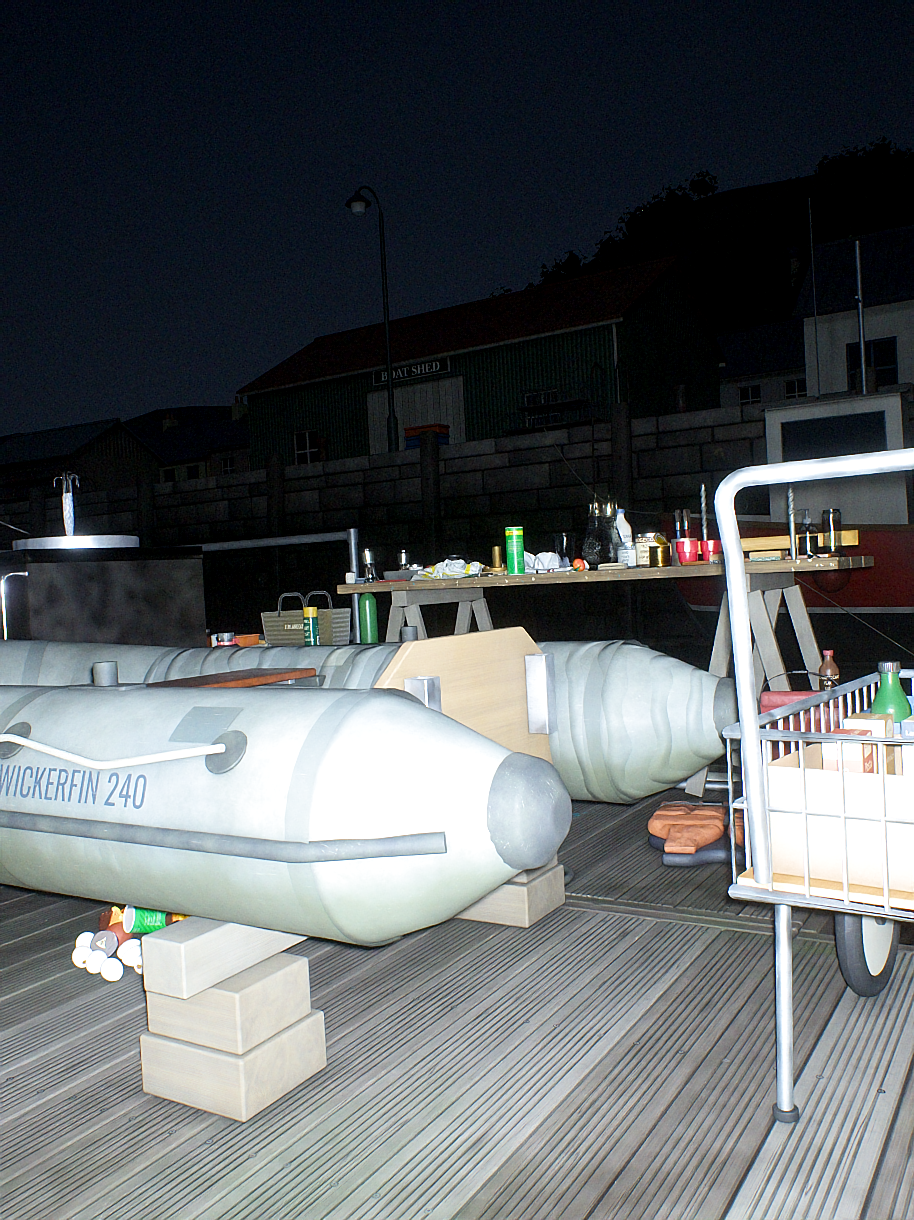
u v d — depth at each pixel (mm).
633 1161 1386
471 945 2236
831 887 1359
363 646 2607
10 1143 1517
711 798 3536
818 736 1344
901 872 1326
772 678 3396
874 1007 1821
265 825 1364
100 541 3958
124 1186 1391
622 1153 1406
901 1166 1341
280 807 1355
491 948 2214
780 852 1427
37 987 2130
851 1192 1292
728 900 2447
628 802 2284
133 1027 1904
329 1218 1296
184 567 4083
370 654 2543
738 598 1348
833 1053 1659
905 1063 1613
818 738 1344
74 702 1705
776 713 1554
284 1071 1612
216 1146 1480
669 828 2850
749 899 1413
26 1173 1434
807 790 1398
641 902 2469
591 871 2757
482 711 1956
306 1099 1602
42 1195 1379
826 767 1496
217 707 1528
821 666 3702
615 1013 1853
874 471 1198
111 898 1633
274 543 5237
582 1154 1409
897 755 1636
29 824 1589
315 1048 1678
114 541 4002
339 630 4732
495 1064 1692
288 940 1727
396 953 2212
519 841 1297
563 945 2209
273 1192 1359
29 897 2786
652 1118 1492
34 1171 1438
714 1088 1568
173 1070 1607
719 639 3480
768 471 1267
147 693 1665
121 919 2361
